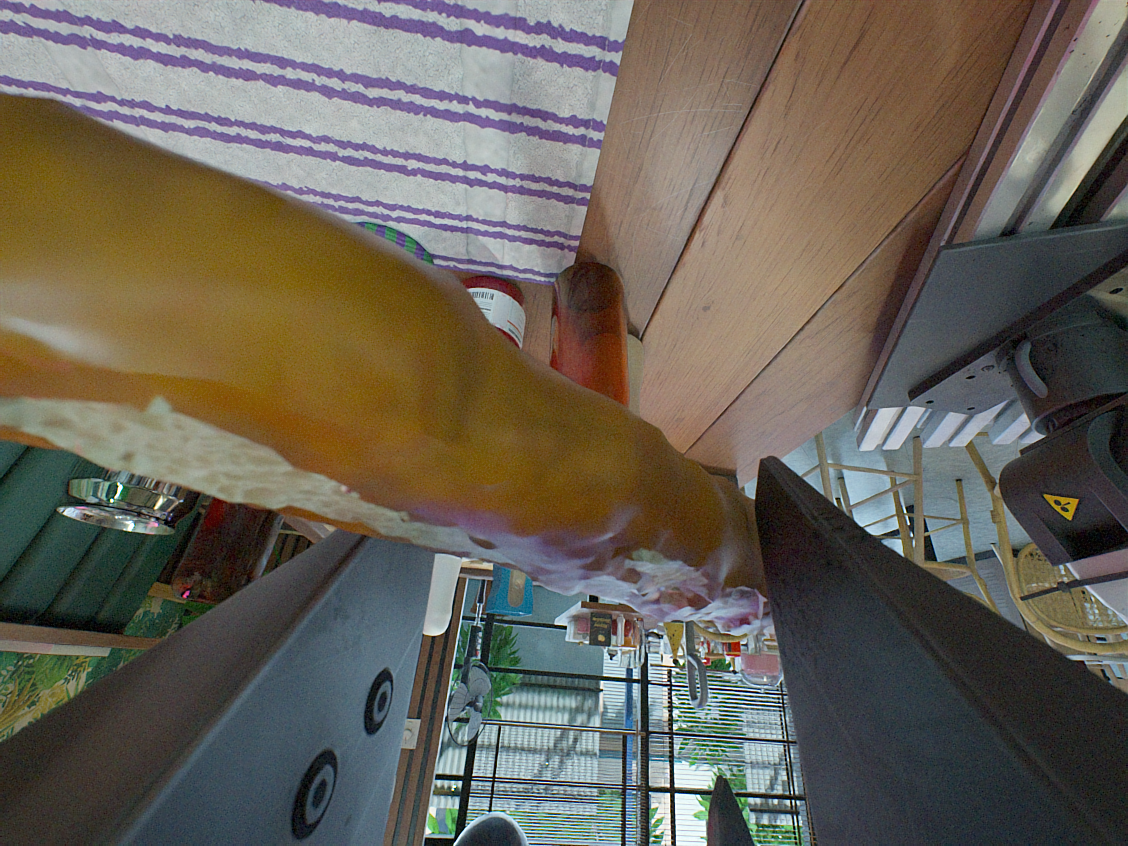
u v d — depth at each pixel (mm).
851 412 1984
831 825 67
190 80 278
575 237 356
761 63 251
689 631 1707
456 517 53
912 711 51
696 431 616
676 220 339
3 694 1123
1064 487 279
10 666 1130
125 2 246
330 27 249
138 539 1300
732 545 90
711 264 372
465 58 257
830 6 229
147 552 1347
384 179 325
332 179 328
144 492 438
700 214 337
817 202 319
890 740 54
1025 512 305
